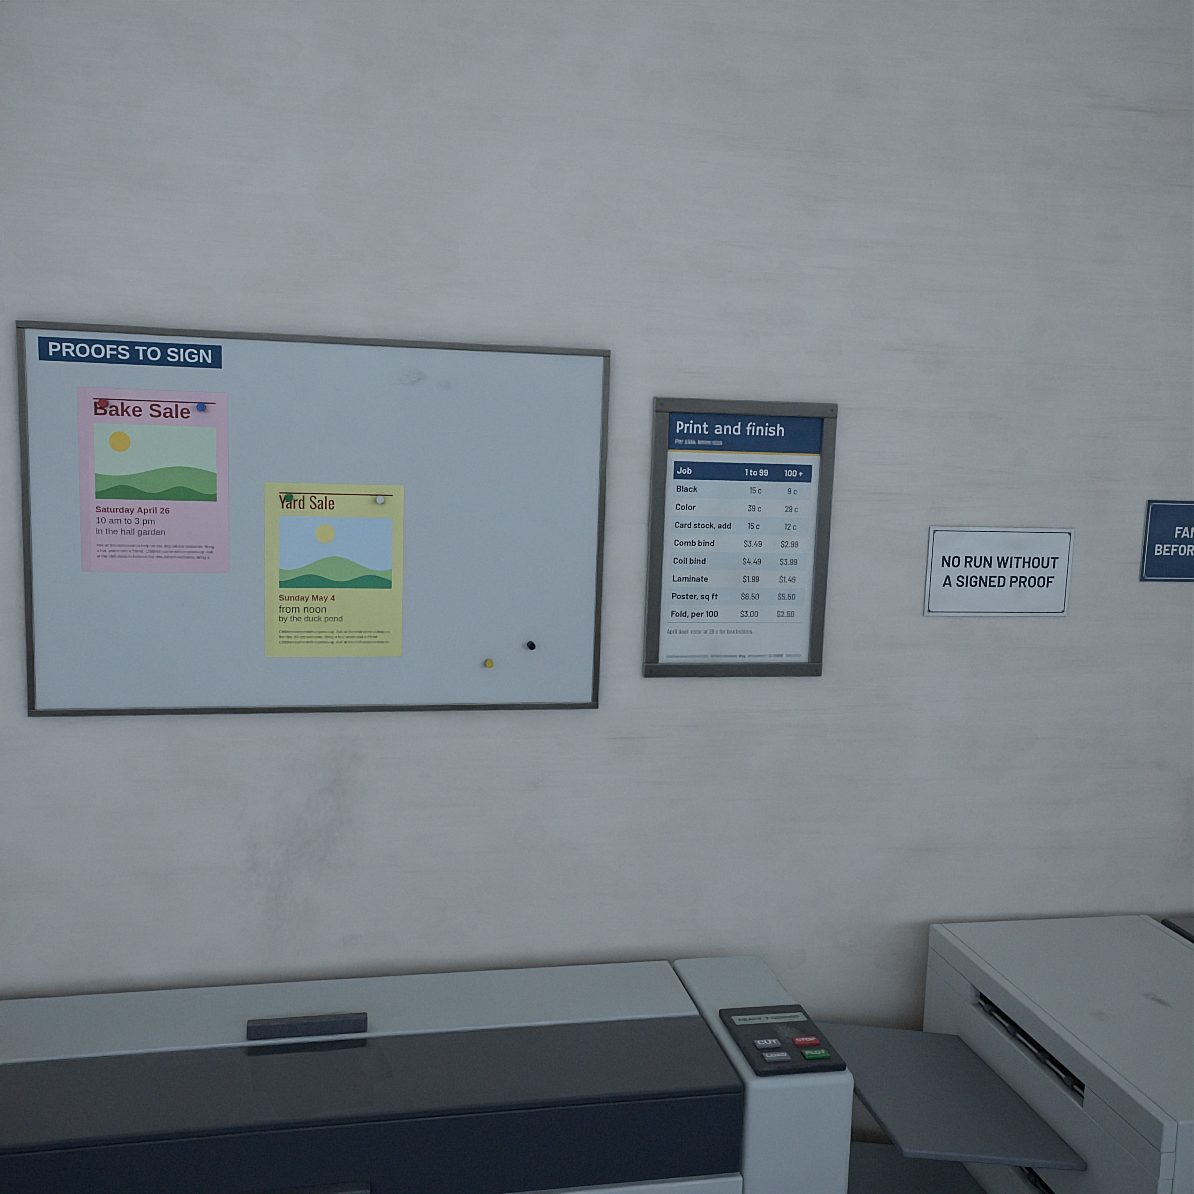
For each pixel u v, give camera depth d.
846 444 2.123
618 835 2.141
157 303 1.874
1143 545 2.259
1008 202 2.120
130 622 1.919
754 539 2.109
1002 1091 1.861
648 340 2.030
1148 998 1.884
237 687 1.965
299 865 2.038
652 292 2.020
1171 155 2.167
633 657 2.101
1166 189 2.174
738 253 2.040
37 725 1.926
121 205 1.846
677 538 2.082
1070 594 2.248
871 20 2.030
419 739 2.048
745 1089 1.607
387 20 1.883
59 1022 1.704
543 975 1.890
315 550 1.958
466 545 2.005
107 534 1.894
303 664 1.980
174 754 1.973
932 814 2.256
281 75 1.865
